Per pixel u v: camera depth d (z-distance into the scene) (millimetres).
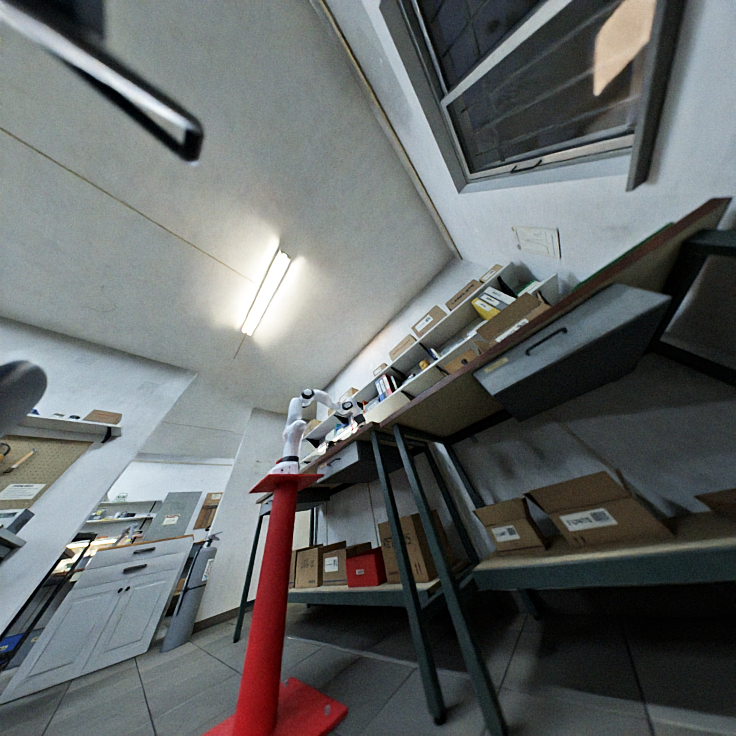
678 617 565
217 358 2554
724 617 521
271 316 2260
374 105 1233
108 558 1676
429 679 491
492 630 735
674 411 717
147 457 3955
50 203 1317
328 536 1839
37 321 1828
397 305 2486
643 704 385
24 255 1480
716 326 650
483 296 1336
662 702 379
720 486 600
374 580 907
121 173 1284
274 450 3248
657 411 746
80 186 1290
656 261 504
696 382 707
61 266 1571
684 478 650
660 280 562
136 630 1518
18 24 110
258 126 1254
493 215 1129
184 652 1294
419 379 1513
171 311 2001
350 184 1549
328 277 2056
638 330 514
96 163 1235
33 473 1345
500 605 842
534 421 1022
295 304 2208
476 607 895
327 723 509
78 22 141
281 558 770
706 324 670
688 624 533
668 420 719
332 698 607
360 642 888
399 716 495
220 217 1543
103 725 739
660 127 442
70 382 1770
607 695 418
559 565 492
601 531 545
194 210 1484
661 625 555
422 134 1087
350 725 504
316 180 1494
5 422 437
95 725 750
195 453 4390
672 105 409
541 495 651
